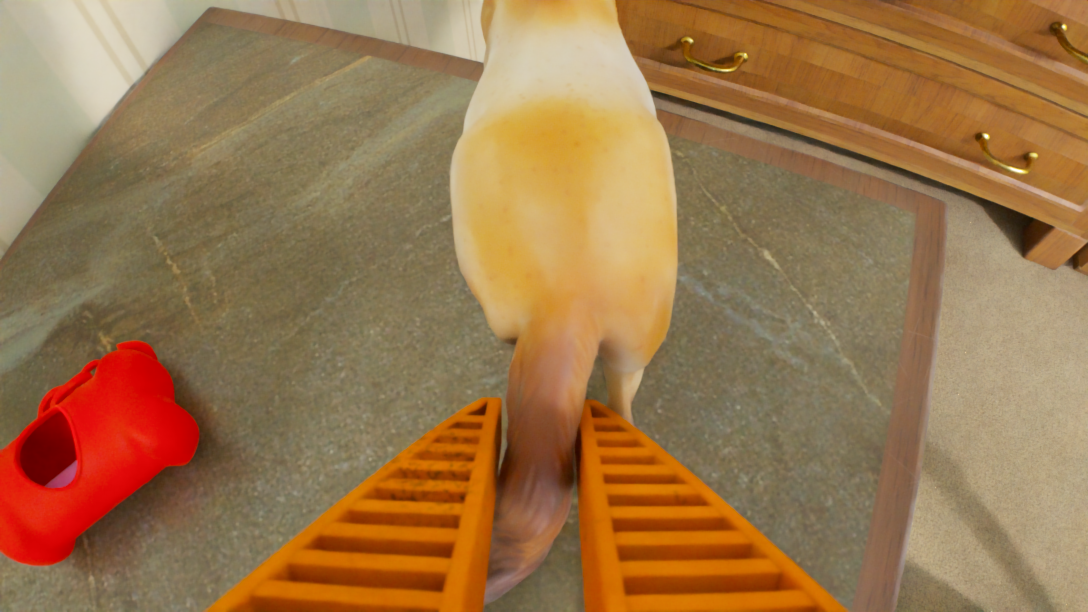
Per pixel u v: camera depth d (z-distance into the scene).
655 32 0.911
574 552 0.215
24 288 0.268
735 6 0.820
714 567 0.090
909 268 0.262
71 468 0.211
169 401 0.212
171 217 0.283
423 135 0.299
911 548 0.781
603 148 0.131
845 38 0.791
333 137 0.301
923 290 0.258
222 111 0.312
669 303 0.140
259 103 0.313
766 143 0.295
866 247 0.267
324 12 0.495
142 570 0.212
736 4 0.816
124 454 0.198
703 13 0.857
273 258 0.271
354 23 0.540
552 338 0.126
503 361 0.247
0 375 0.248
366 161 0.293
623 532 0.099
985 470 0.822
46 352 0.253
